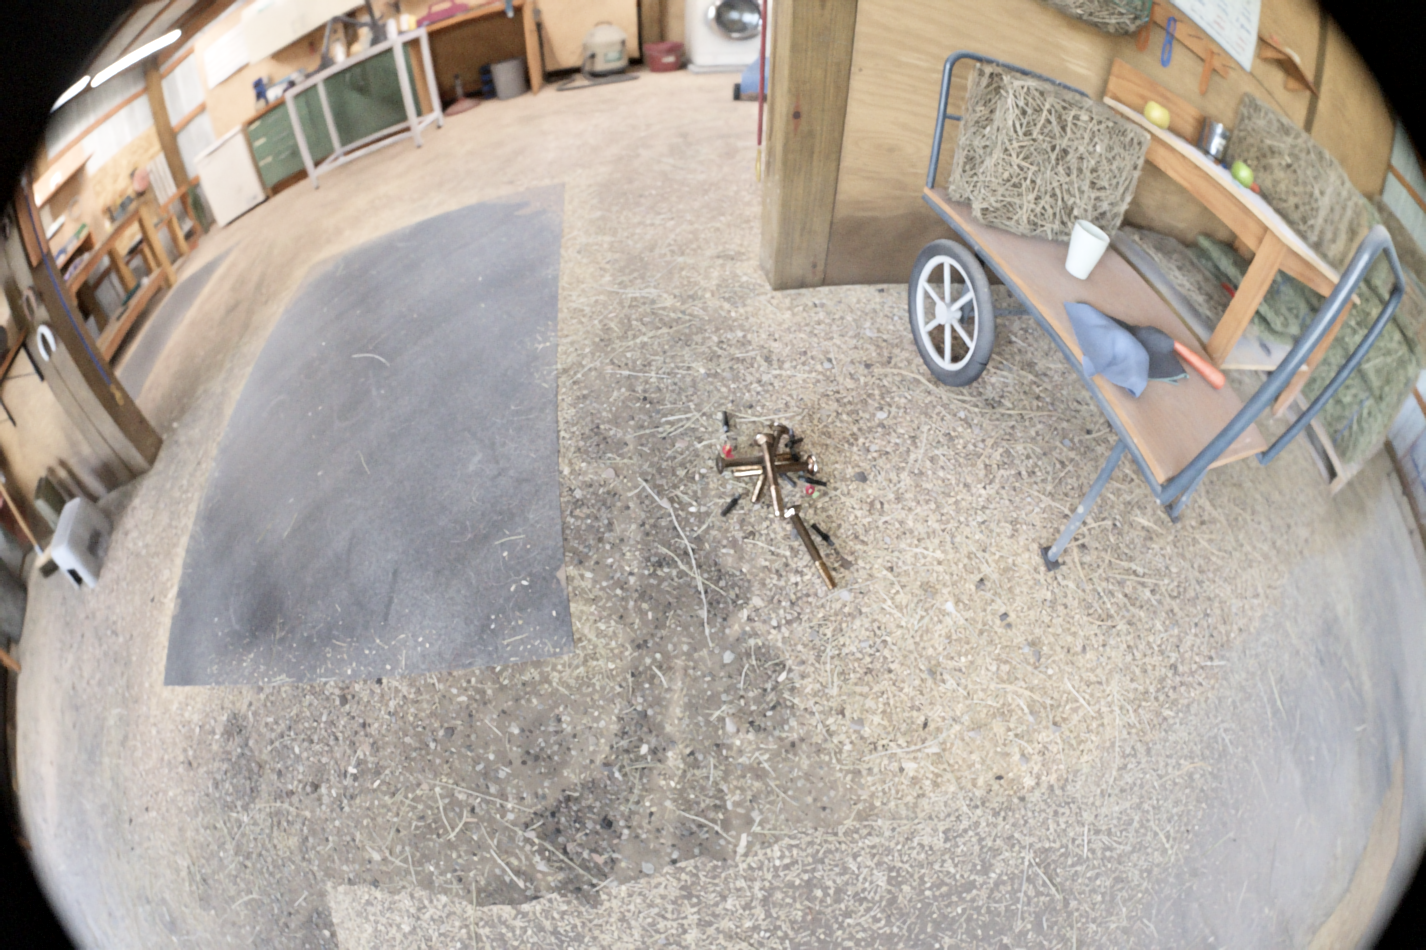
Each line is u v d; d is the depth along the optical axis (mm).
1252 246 592
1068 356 746
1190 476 529
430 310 1326
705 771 736
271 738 686
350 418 1106
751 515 970
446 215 1690
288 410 1138
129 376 1433
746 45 2818
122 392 842
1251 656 766
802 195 1089
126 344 1705
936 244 983
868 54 785
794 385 1143
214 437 1105
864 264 1291
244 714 699
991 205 870
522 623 850
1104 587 886
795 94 863
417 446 1052
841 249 1240
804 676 816
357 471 1018
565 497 985
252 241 2019
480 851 644
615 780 724
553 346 1210
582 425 1078
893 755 744
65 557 629
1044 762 716
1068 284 829
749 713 784
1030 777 705
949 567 915
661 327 1243
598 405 1108
